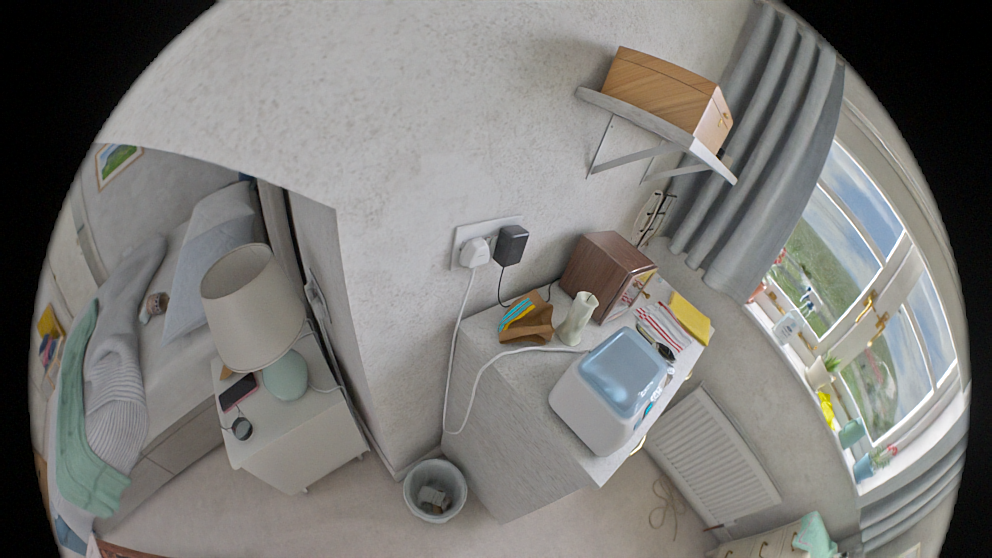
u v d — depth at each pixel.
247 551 0.810
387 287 0.414
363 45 0.119
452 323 0.614
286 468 0.770
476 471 0.976
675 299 0.866
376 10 0.087
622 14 0.158
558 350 0.605
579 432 0.487
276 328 0.466
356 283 0.367
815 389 0.670
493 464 0.823
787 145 0.324
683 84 0.195
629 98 0.263
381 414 0.693
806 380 0.710
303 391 0.706
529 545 1.158
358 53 0.125
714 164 0.325
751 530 1.111
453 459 1.127
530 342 0.605
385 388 0.621
